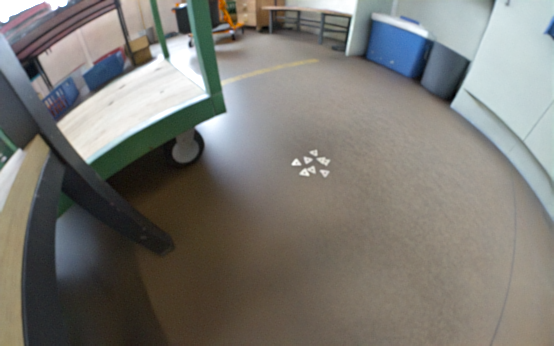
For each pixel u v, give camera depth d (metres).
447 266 0.260
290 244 0.301
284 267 0.278
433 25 0.702
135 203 0.338
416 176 0.393
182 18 0.858
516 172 0.444
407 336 0.198
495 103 0.435
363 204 0.346
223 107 0.305
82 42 1.226
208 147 0.437
